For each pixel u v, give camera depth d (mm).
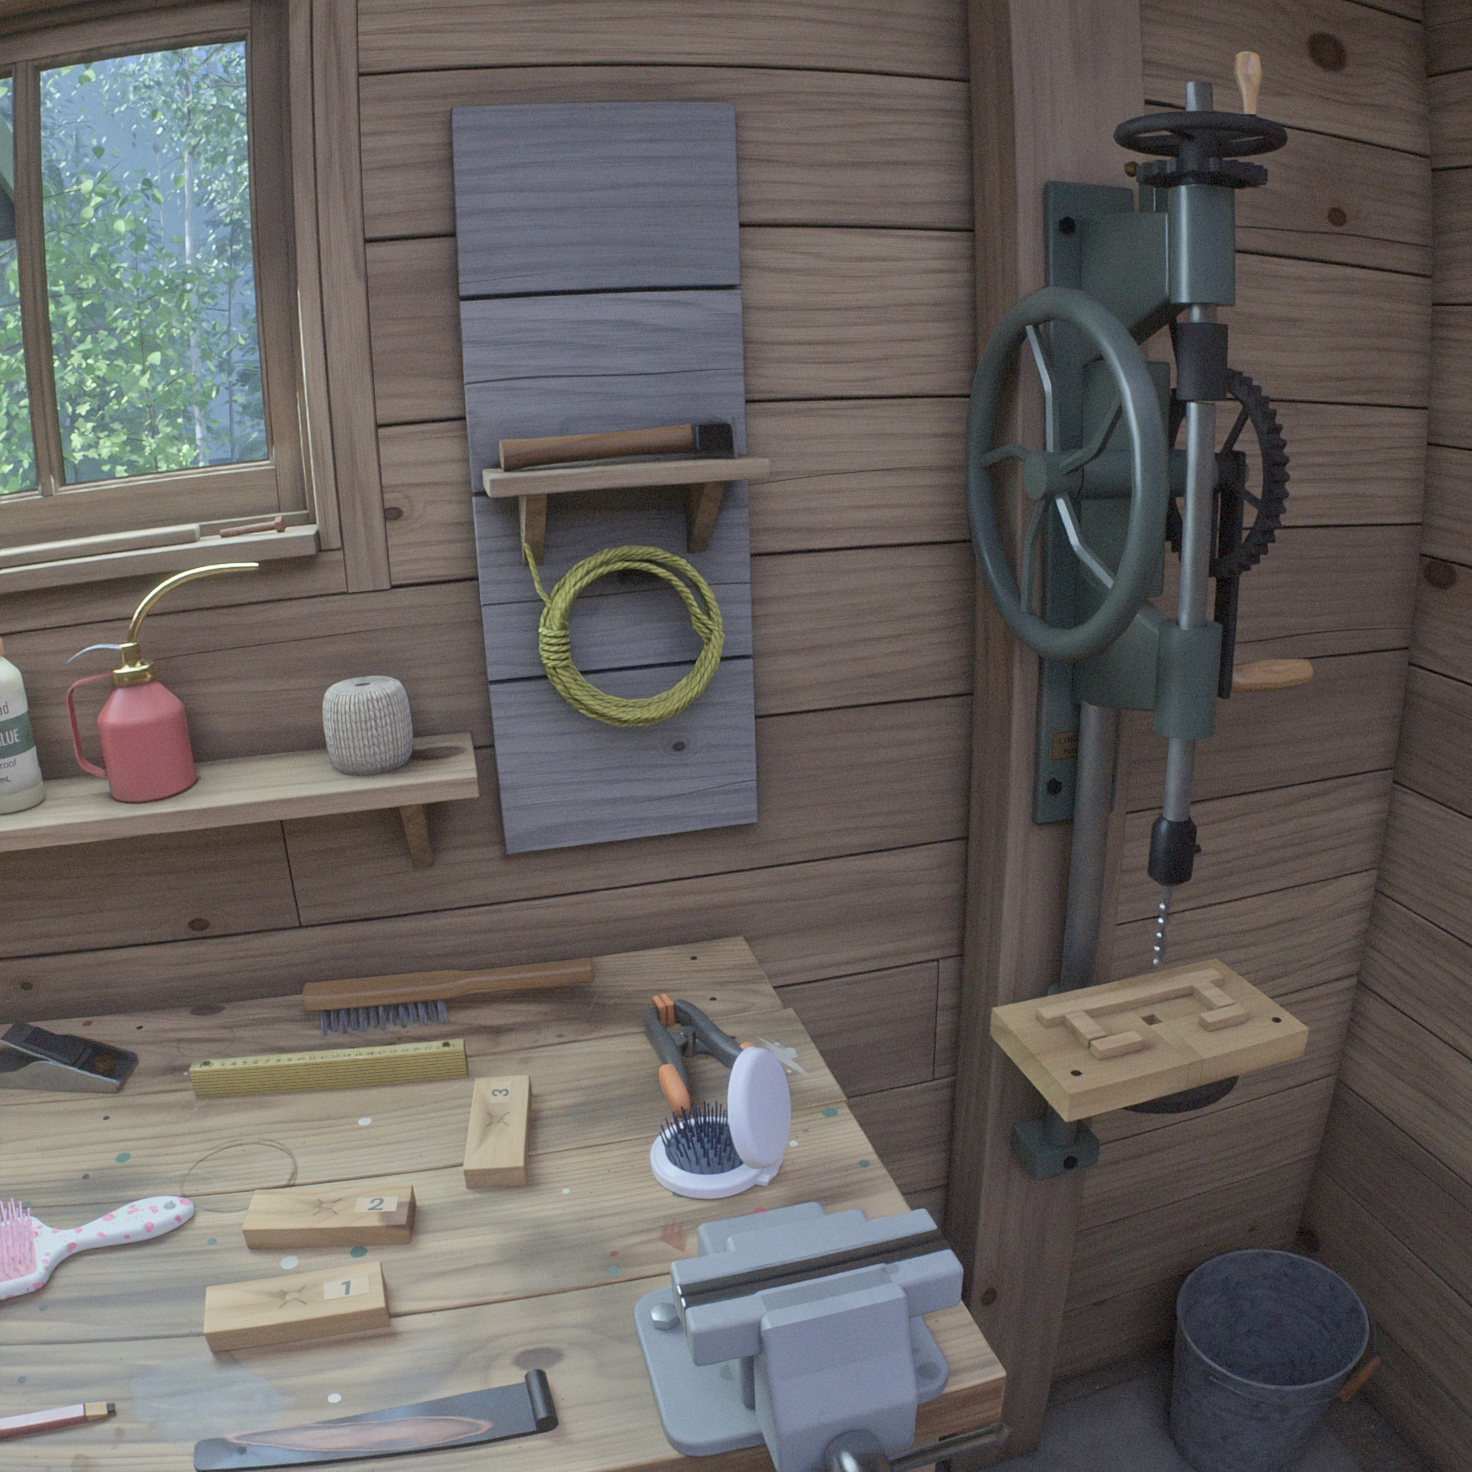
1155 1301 1581
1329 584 1274
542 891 1136
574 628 1046
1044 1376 1403
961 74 999
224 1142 849
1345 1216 1516
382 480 985
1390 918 1416
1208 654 885
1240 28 1048
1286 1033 973
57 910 1014
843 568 1117
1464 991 1285
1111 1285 1539
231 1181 803
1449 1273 1297
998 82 932
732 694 1103
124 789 902
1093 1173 1451
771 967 1228
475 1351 651
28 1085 901
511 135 904
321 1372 627
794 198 999
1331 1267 1545
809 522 1095
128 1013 1037
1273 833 1360
